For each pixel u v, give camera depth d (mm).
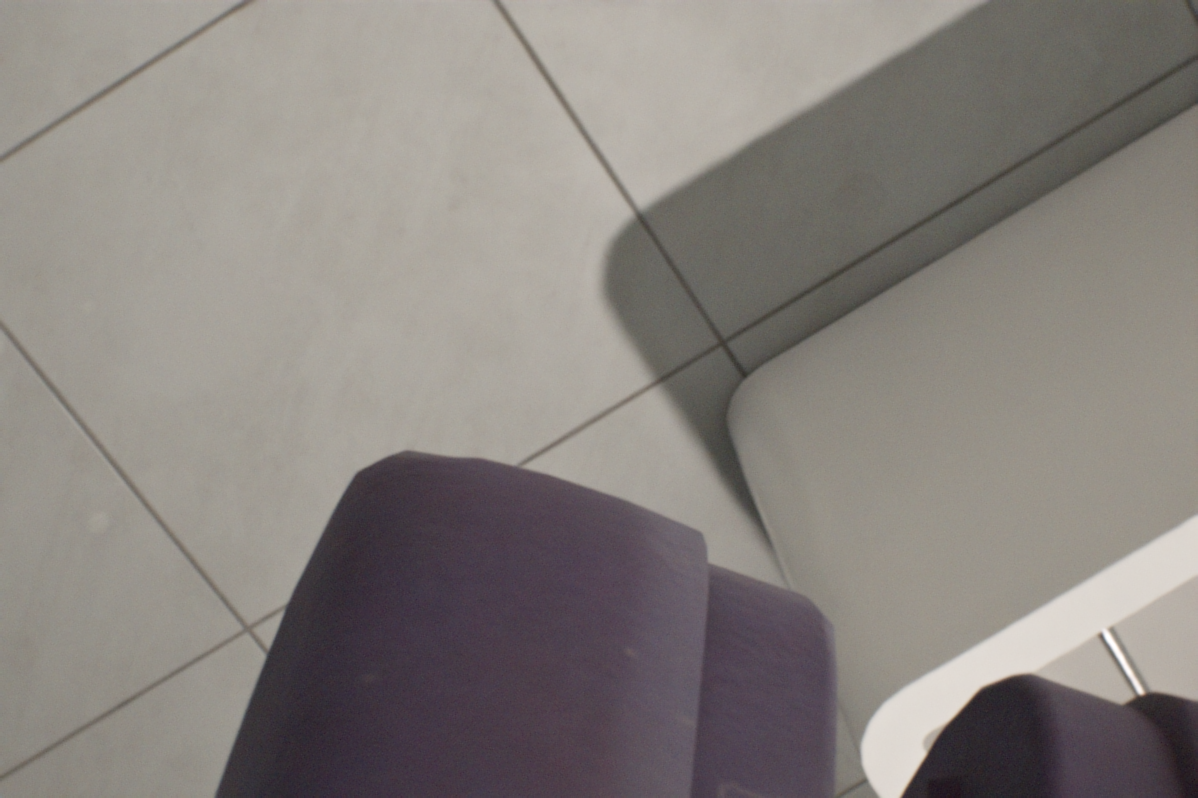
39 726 1558
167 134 1411
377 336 1483
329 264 1459
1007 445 1348
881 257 1511
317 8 1394
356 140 1430
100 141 1407
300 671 57
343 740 54
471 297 1482
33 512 1497
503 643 57
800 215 1491
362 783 53
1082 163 1505
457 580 58
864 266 1512
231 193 1432
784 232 1494
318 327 1475
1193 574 1246
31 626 1528
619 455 1540
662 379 1523
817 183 1484
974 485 1337
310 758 54
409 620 57
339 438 1507
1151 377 1328
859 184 1489
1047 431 1339
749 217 1487
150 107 1403
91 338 1456
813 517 1389
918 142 1483
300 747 54
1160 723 65
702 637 59
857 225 1500
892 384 1441
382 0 1398
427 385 1501
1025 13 1459
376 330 1481
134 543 1515
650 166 1464
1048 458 1323
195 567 1528
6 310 1440
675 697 57
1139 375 1335
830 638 62
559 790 53
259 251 1449
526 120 1441
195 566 1528
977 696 68
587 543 61
